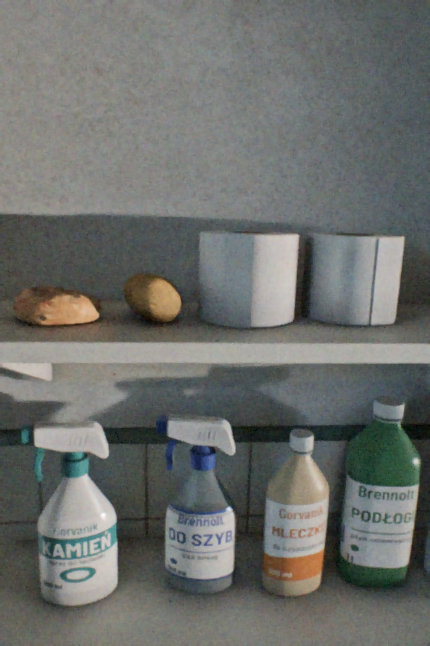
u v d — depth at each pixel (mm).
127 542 729
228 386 712
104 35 596
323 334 502
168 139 629
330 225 672
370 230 678
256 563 692
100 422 707
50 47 594
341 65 627
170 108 621
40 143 617
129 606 611
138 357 454
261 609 612
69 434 573
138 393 702
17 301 505
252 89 624
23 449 698
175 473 727
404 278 698
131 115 619
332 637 575
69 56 598
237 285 509
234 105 627
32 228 639
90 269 657
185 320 548
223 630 580
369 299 536
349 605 622
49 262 651
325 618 601
